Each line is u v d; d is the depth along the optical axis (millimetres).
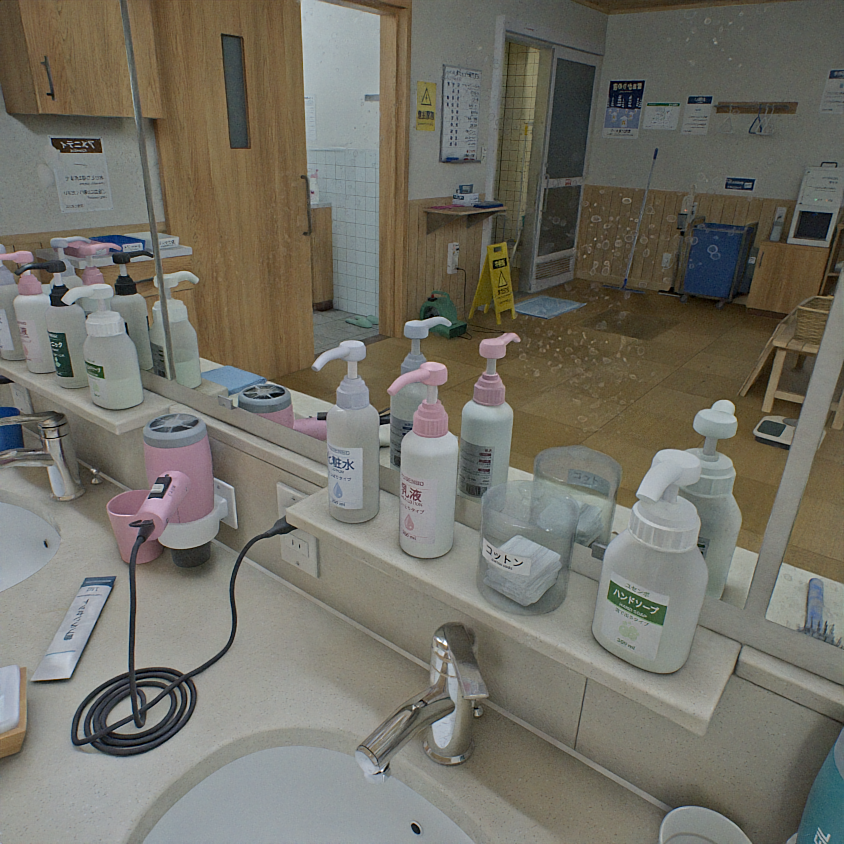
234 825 719
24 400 1302
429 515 626
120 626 840
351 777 724
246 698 741
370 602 824
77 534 1024
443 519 633
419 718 594
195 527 884
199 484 869
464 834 643
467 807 630
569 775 664
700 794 606
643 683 510
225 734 696
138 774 650
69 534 1023
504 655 707
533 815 624
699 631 566
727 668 528
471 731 677
